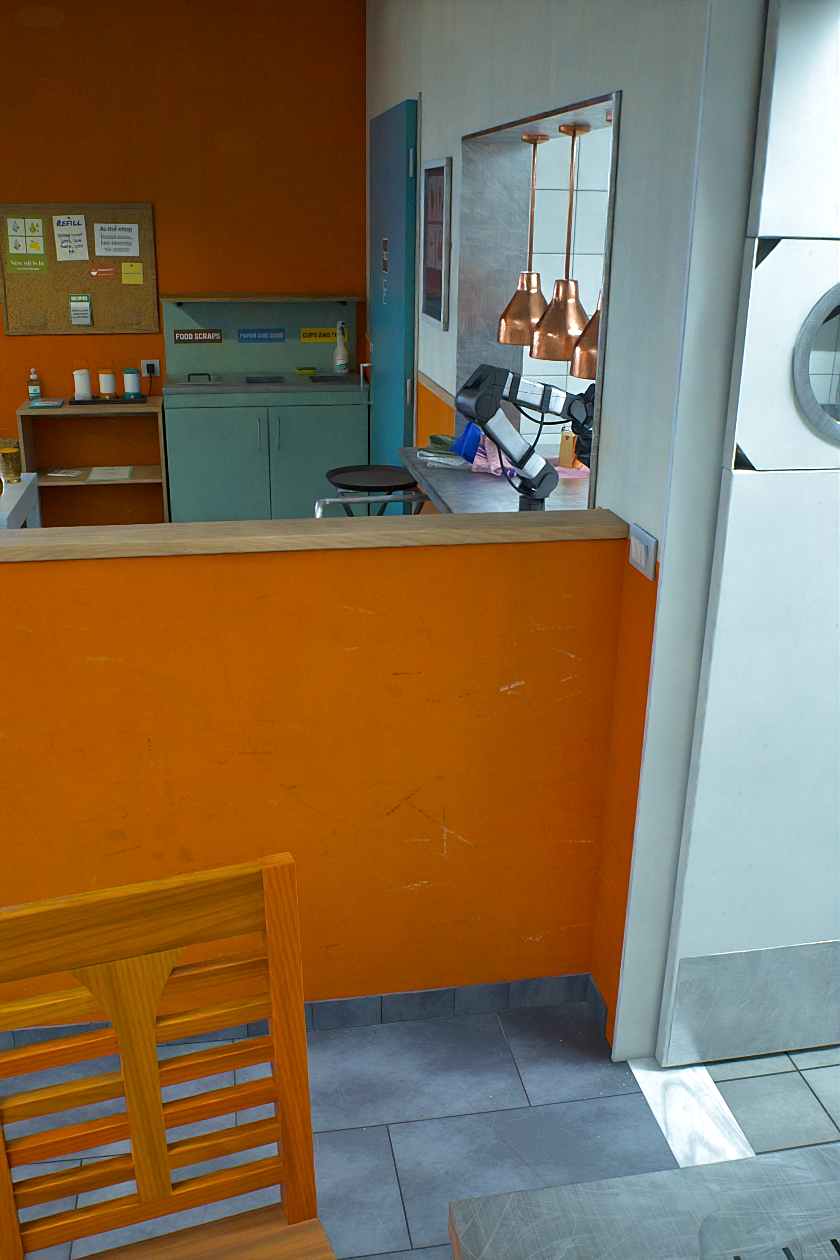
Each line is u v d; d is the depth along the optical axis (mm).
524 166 3422
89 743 2151
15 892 2236
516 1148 2161
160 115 5253
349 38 5275
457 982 2506
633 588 2171
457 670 2232
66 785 2173
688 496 1951
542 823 2395
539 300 3206
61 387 5614
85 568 2029
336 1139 2178
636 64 2006
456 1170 2109
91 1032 1309
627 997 2329
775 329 1821
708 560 2002
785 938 2285
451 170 3575
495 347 3606
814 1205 965
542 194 3571
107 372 5420
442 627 2193
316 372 5779
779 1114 2246
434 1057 2399
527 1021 2511
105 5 5047
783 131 1709
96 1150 2138
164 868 2275
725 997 2312
